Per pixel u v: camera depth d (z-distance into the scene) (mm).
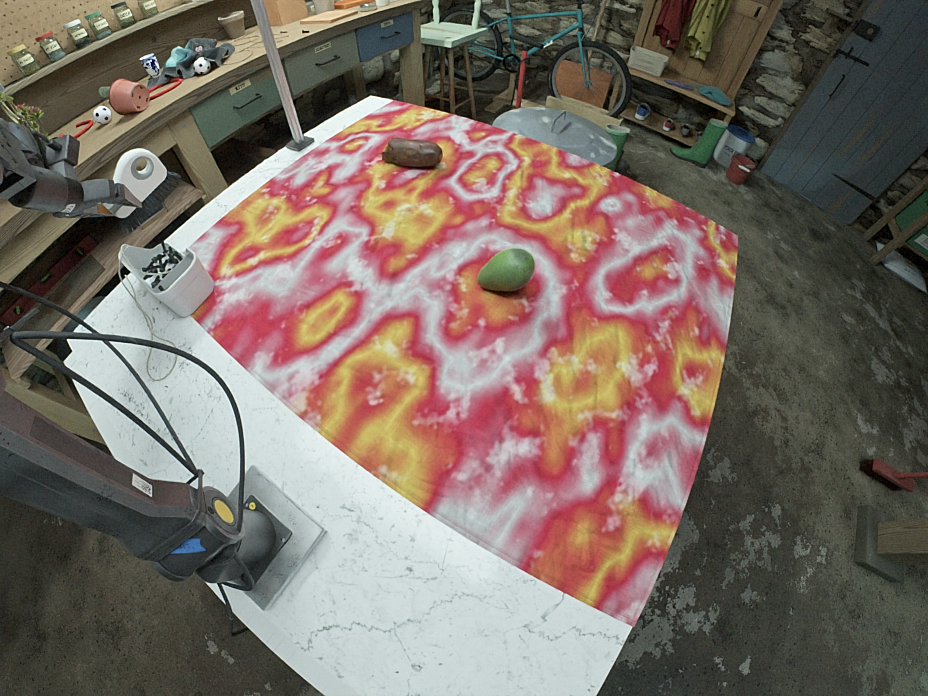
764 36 1496
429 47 1735
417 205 686
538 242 639
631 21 1962
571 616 348
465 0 2299
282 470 433
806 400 1243
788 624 804
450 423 473
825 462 1094
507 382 503
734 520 1015
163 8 848
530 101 2478
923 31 960
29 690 600
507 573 377
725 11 1501
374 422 471
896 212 1623
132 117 718
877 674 659
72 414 855
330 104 1946
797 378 1301
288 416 471
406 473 438
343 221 665
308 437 458
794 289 1582
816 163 1860
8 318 724
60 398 829
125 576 862
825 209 2031
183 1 889
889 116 1340
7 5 488
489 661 322
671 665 789
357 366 512
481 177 737
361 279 591
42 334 149
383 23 1230
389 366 513
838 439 1141
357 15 1118
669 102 2289
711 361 521
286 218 674
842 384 1279
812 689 679
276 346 526
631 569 372
